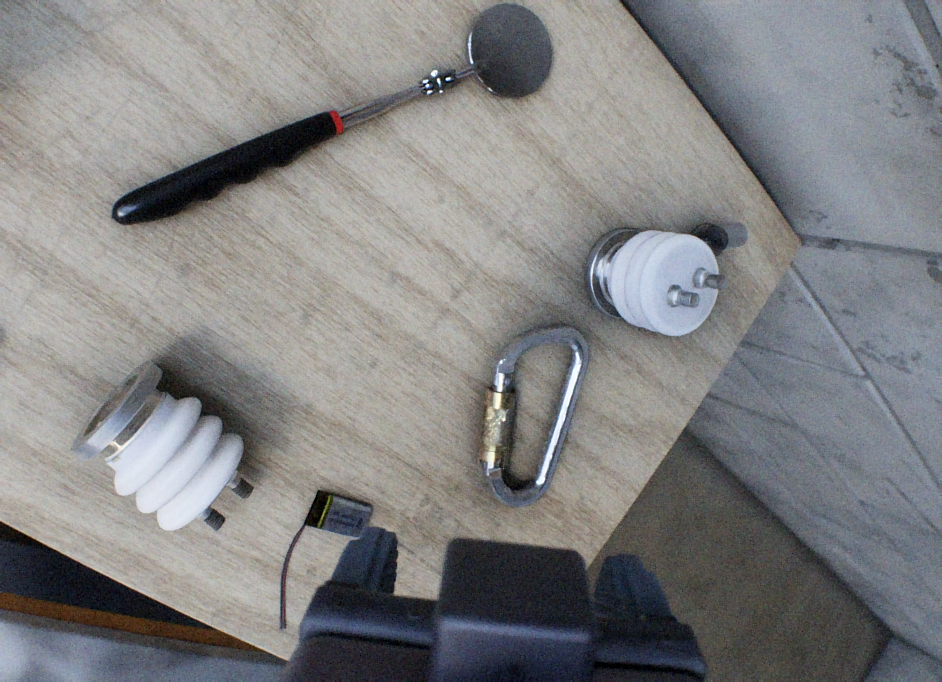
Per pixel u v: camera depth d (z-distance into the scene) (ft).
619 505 1.625
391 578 0.762
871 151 1.338
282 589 1.323
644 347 1.547
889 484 3.051
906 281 1.644
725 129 1.618
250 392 1.213
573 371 1.446
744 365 3.034
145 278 1.097
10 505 1.082
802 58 1.245
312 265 1.207
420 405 1.354
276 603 1.324
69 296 1.054
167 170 1.073
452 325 1.343
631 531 4.940
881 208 1.472
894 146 1.278
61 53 0.965
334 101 1.155
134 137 1.040
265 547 1.289
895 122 1.221
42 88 0.966
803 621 6.179
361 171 1.203
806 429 3.183
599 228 1.428
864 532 4.127
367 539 0.741
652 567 5.120
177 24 1.024
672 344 1.579
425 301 1.309
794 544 5.814
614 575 0.726
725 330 1.639
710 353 1.635
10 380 1.042
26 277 1.020
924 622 5.358
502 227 1.338
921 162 1.262
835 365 2.361
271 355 1.213
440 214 1.281
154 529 1.194
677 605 5.347
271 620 1.328
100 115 1.011
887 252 1.617
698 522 5.215
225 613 1.285
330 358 1.259
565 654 0.454
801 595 6.055
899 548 3.886
